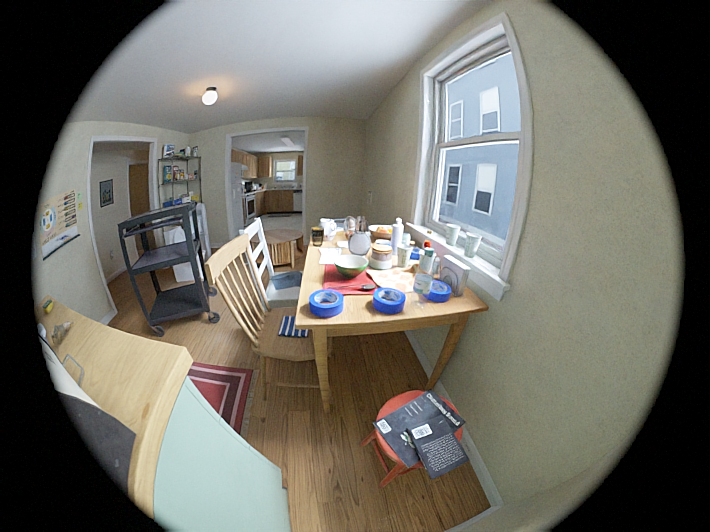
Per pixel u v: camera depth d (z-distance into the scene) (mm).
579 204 319
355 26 658
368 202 2999
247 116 2343
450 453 398
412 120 1351
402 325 737
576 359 305
